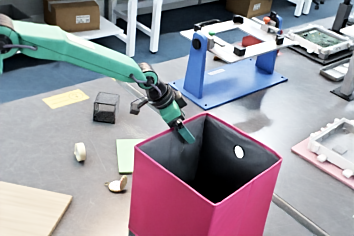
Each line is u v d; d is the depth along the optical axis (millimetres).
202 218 1074
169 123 1241
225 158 1363
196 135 1373
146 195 1198
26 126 1650
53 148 1569
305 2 5517
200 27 1969
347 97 2135
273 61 2195
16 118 1682
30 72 3642
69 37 1056
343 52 2547
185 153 1369
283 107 1997
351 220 1472
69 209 1352
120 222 1335
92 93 1888
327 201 1530
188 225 1116
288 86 2164
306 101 2067
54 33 1032
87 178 1469
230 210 1103
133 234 1305
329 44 2543
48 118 1706
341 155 1708
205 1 5446
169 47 4358
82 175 1477
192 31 1998
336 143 1773
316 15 5625
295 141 1794
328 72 2322
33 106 1757
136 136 1685
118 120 1754
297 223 1427
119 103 1852
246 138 1289
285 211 1560
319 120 1947
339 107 2061
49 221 1286
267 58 2209
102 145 1616
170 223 1170
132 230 1310
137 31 4561
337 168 1666
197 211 1078
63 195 1373
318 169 1666
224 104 1953
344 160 1638
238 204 1124
